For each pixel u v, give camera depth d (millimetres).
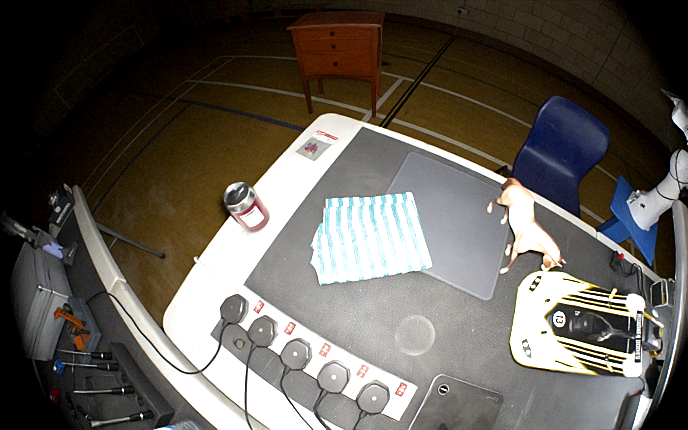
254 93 2069
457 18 2555
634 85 1493
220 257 468
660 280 306
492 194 503
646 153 1650
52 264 394
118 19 3417
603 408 237
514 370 328
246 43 2987
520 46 2377
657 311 269
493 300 396
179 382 339
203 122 1919
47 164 2435
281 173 565
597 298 279
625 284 362
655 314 260
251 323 348
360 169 553
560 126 762
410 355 364
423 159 557
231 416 316
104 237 1374
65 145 2572
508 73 2218
